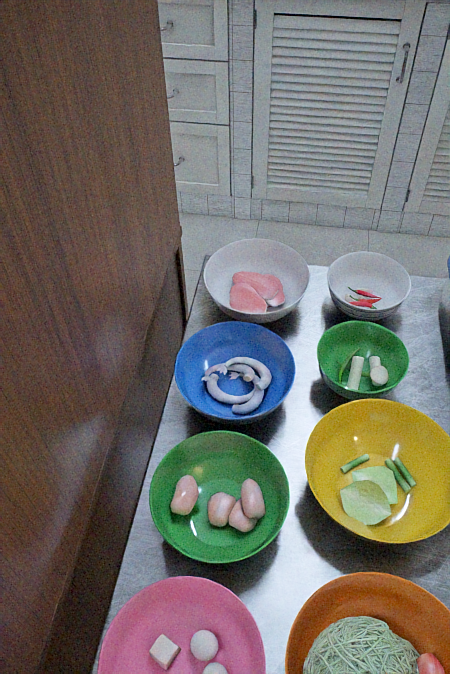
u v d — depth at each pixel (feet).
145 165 2.309
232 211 7.319
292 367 2.464
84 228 1.768
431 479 2.252
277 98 6.147
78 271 1.761
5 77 1.242
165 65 6.047
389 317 2.866
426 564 2.130
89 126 1.715
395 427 2.353
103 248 1.950
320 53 5.715
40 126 1.420
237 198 7.157
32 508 1.633
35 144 1.406
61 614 2.020
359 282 2.944
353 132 6.268
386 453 2.365
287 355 2.515
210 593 1.946
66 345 1.736
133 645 1.919
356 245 7.047
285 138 6.468
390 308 2.660
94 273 1.895
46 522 1.743
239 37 5.710
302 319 2.869
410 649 1.860
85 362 1.908
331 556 2.155
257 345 2.640
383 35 5.508
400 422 2.334
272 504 2.202
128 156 2.093
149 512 2.273
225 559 2.072
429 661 1.813
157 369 2.995
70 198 1.642
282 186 6.933
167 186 2.684
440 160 6.344
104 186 1.893
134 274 2.334
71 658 2.181
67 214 1.635
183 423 2.518
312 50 5.717
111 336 2.140
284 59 5.819
